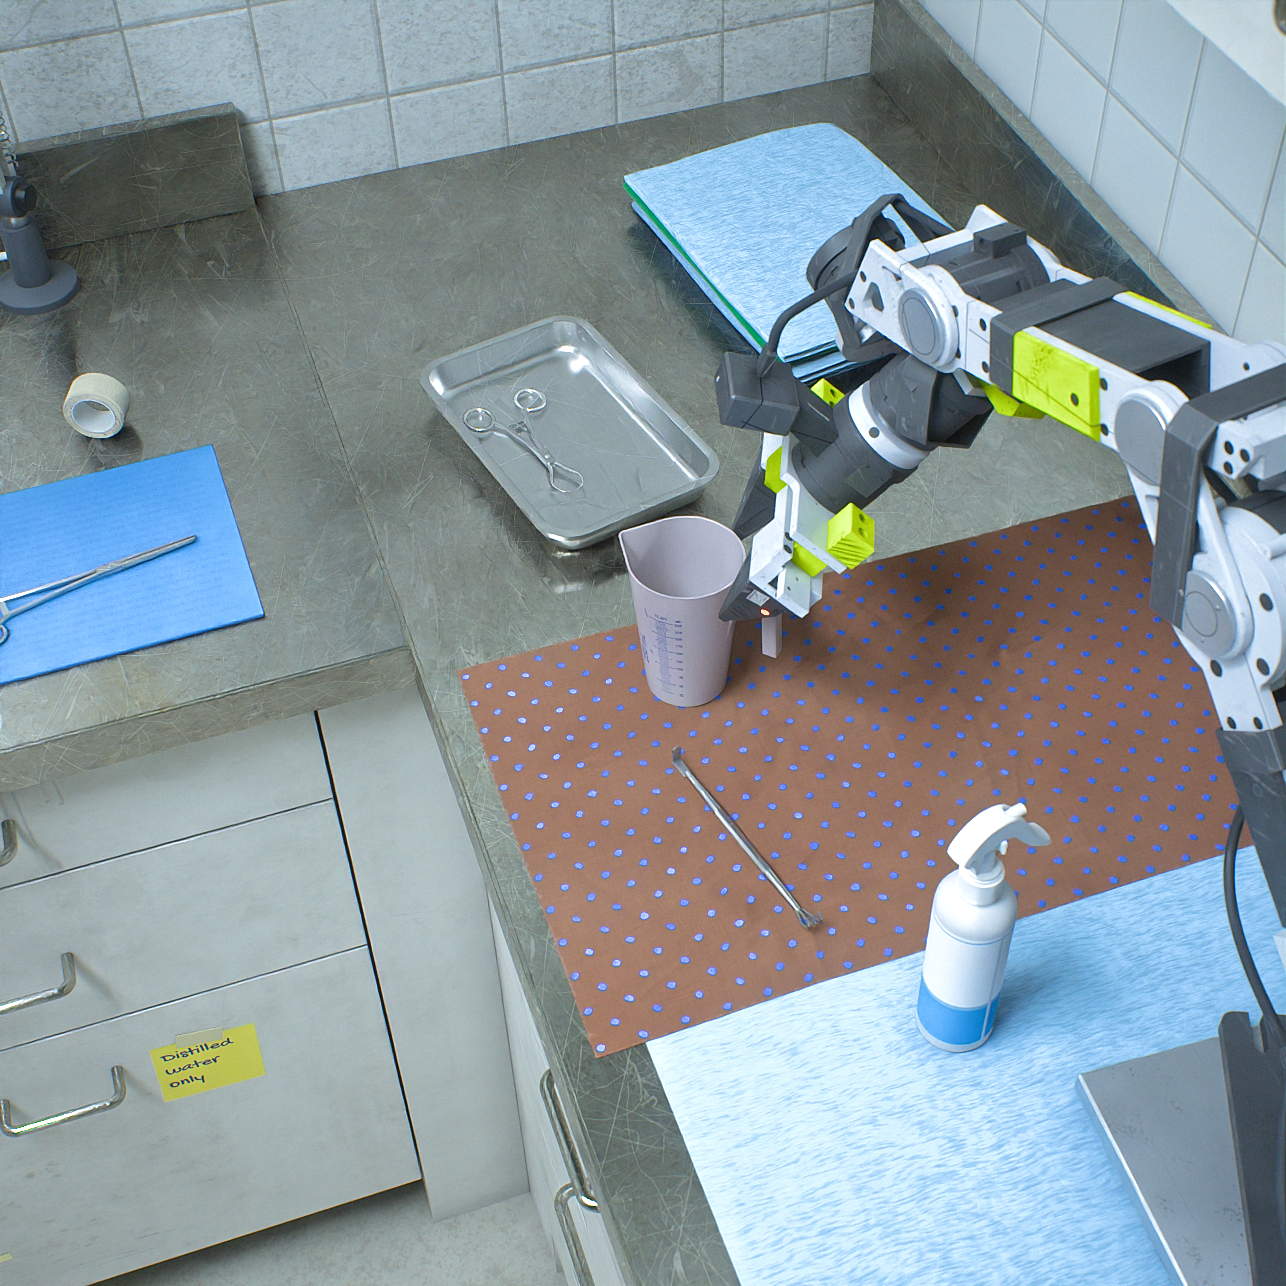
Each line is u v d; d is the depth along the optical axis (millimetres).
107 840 1380
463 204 1675
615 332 1538
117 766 1330
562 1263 1800
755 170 1630
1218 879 1140
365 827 1469
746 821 1180
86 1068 1567
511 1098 1831
